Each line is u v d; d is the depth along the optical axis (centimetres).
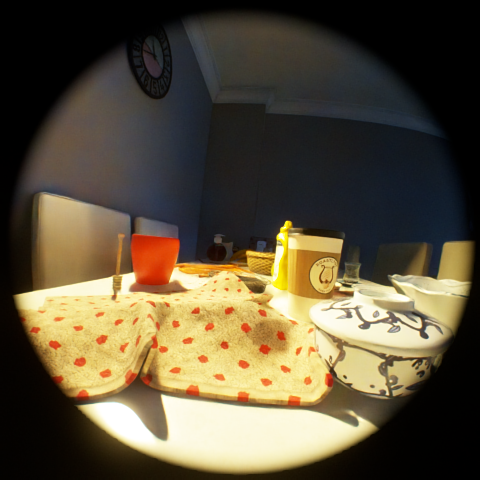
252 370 16.5
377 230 228.5
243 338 19.1
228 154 232.7
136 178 114.4
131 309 19.9
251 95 227.6
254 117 230.7
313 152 239.6
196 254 233.1
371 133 232.2
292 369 16.9
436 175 221.1
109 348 15.5
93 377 12.7
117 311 20.0
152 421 10.6
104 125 84.4
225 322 20.6
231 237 229.2
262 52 171.0
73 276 62.5
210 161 234.8
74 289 33.6
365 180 231.8
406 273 97.2
